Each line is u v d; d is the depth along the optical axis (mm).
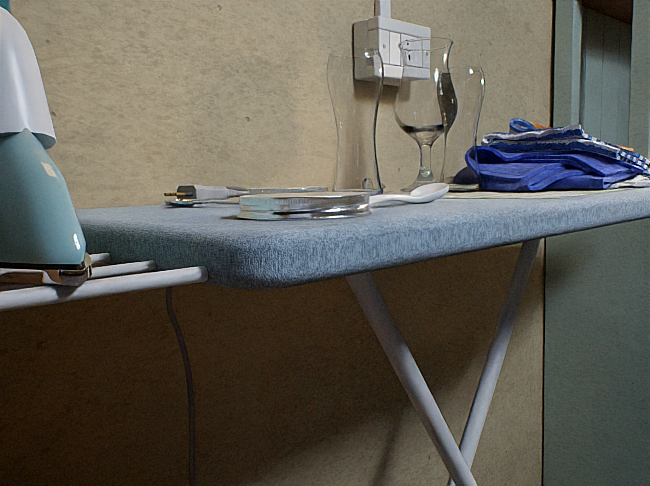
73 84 605
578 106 1295
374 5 903
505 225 430
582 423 1308
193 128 702
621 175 687
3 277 265
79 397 628
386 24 847
